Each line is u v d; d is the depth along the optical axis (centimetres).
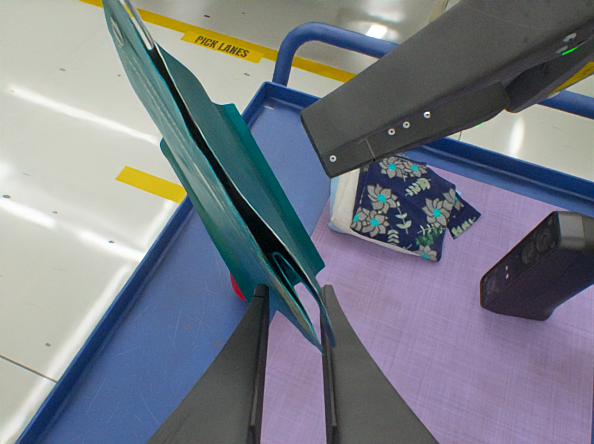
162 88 14.1
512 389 52.4
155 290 57.3
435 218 62.8
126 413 49.5
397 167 65.1
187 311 56.0
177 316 55.6
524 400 51.9
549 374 53.6
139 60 14.8
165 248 60.3
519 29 14.8
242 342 15.9
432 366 53.4
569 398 52.2
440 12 181.8
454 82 15.9
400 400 13.7
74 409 49.5
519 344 55.4
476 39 15.4
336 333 16.4
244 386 14.1
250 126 73.1
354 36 70.7
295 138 72.2
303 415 49.9
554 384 53.0
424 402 51.2
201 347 53.7
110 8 14.6
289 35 73.6
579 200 68.0
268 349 53.6
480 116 25.0
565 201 67.8
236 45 218.1
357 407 13.5
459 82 15.8
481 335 55.7
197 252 60.4
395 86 16.7
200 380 14.4
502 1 14.9
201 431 12.7
